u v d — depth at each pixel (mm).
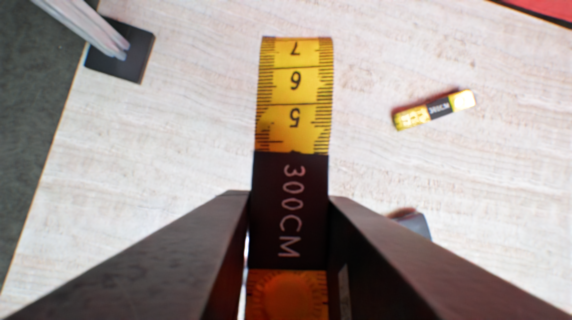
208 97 376
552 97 414
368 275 52
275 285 80
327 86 86
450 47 403
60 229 360
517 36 411
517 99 410
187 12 375
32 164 1052
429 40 401
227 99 378
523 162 409
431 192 398
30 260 356
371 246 51
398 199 394
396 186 394
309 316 78
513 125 409
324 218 85
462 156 402
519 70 411
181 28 374
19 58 1053
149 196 368
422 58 400
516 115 409
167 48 373
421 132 398
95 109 365
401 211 394
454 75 403
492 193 405
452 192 400
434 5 402
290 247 83
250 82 381
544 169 412
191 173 373
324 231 85
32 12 1059
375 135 393
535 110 412
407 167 396
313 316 78
